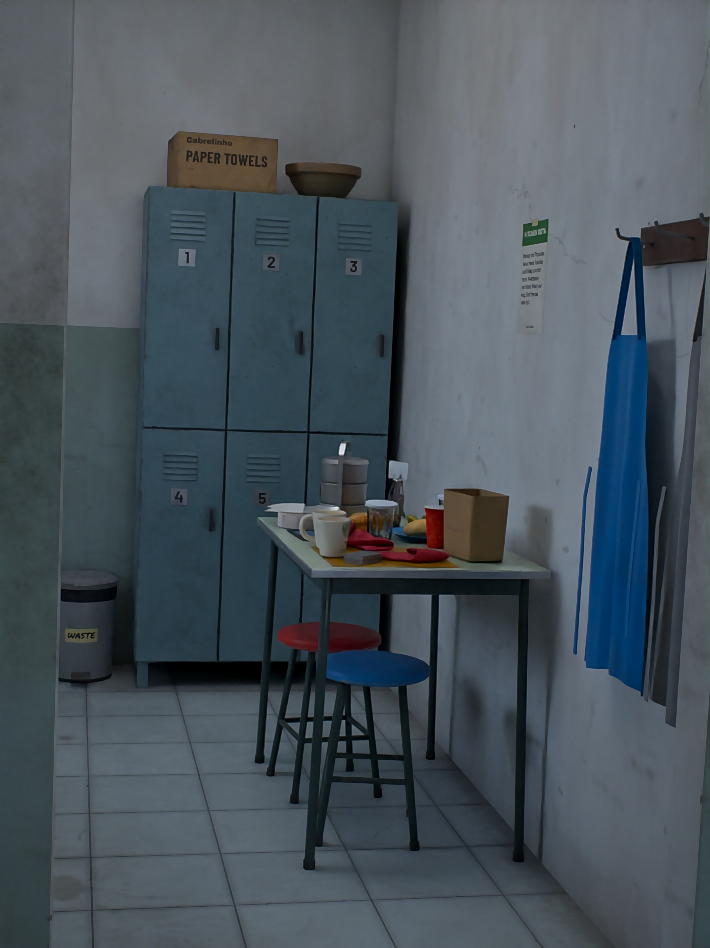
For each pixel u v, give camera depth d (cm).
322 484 412.3
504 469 393.8
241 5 528.9
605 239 322.6
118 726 460.0
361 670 357.3
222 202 495.9
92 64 520.6
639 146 304.4
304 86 536.6
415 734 466.1
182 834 364.1
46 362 195.1
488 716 402.9
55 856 345.2
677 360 282.4
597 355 325.8
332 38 536.8
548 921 319.3
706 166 271.5
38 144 191.9
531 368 372.7
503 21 405.3
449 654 445.7
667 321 287.7
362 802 395.5
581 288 337.2
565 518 344.2
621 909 303.7
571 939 310.2
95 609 512.4
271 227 500.1
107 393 533.8
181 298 496.5
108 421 534.9
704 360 224.8
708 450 222.5
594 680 322.6
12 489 195.9
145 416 498.2
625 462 289.4
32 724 199.8
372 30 539.5
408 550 356.3
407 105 522.1
